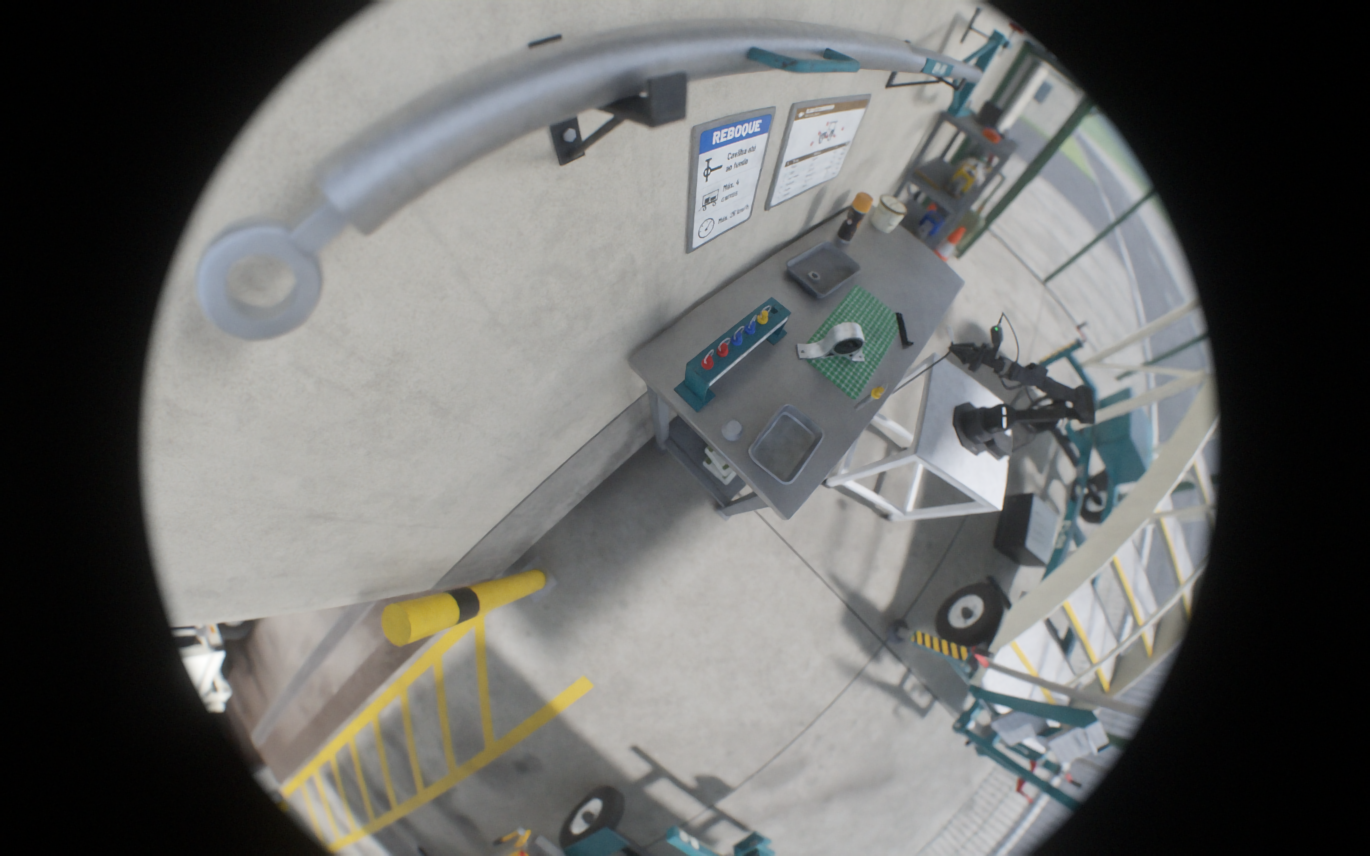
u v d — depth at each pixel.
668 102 0.175
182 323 0.092
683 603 1.481
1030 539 1.345
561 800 1.134
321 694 1.147
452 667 1.324
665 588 1.499
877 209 0.992
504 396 0.608
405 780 1.056
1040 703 0.579
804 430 0.796
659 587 1.500
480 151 0.153
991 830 0.894
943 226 1.669
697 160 0.452
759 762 1.238
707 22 0.156
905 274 0.983
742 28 0.167
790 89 0.410
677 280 0.749
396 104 0.141
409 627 0.572
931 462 0.896
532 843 0.687
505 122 0.143
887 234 1.045
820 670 1.385
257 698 1.002
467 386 0.506
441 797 1.054
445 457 0.587
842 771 1.201
